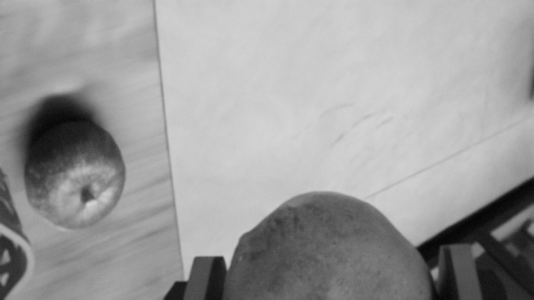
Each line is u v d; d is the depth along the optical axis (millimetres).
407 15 1623
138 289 499
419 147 2009
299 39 1450
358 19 1526
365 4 1511
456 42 1818
